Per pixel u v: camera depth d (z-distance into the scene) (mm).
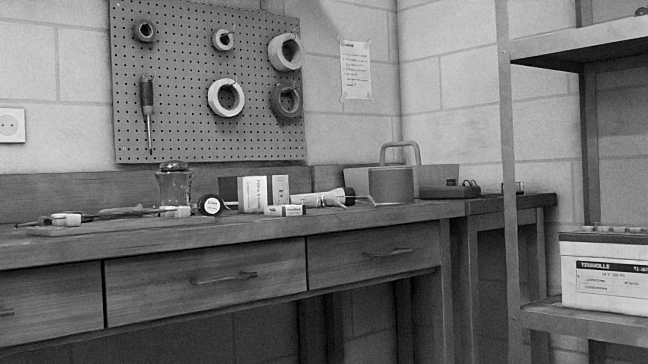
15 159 1634
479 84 2290
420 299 2528
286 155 2168
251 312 2090
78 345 1727
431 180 2115
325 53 2318
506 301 2242
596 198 1988
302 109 2216
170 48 1898
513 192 1688
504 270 2243
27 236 1153
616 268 1587
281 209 1424
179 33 1918
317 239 1463
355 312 2387
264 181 1584
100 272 1138
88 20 1763
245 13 2072
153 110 1860
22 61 1649
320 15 2306
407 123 2543
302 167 2216
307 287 1449
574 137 2036
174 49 1906
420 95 2489
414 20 2496
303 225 1399
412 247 1669
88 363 1743
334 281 1493
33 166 1662
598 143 1979
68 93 1724
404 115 2553
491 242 2278
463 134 2349
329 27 2333
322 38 2310
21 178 1625
